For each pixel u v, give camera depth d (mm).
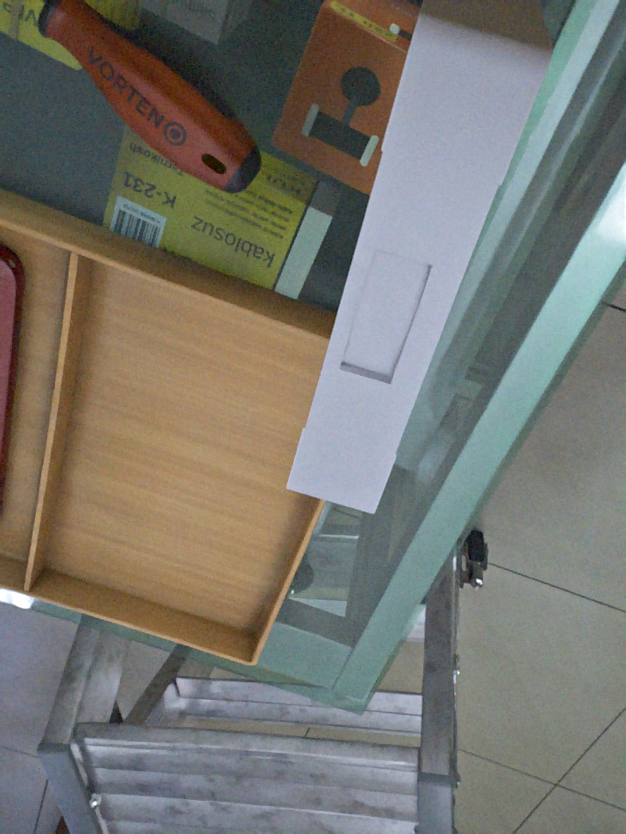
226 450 370
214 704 1196
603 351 1369
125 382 356
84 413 370
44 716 2226
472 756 2052
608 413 1435
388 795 860
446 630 886
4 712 2239
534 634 1777
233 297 308
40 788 2429
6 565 426
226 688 1171
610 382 1400
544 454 1504
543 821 2154
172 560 417
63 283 332
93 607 422
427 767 815
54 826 2540
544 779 2056
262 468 373
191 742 866
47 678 2129
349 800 876
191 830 956
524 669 1845
